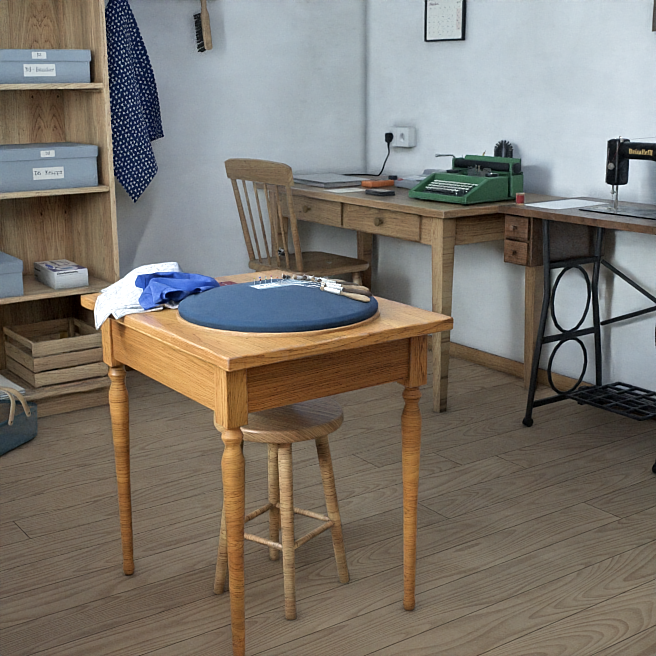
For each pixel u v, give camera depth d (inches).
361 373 84.78
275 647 88.01
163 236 170.45
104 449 134.98
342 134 187.12
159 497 119.49
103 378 152.35
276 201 175.19
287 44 177.00
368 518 113.44
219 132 172.72
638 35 138.54
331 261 168.63
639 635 89.49
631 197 143.27
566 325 156.52
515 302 164.72
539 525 111.38
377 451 133.57
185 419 146.53
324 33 180.84
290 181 153.66
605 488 121.17
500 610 93.81
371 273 194.90
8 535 109.87
